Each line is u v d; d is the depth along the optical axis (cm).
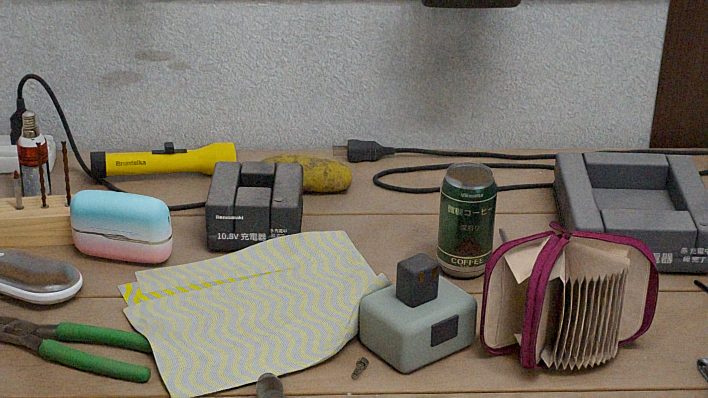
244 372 112.1
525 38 146.9
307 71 147.4
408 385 111.9
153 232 125.1
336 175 140.2
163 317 119.3
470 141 152.6
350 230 134.9
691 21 146.4
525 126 152.0
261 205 127.5
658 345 117.9
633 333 116.8
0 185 141.8
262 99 148.7
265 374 109.4
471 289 125.5
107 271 127.0
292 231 128.6
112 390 110.5
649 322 115.6
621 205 136.1
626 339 117.3
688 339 118.8
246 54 146.1
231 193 129.5
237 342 116.2
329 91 148.7
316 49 146.2
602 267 110.1
